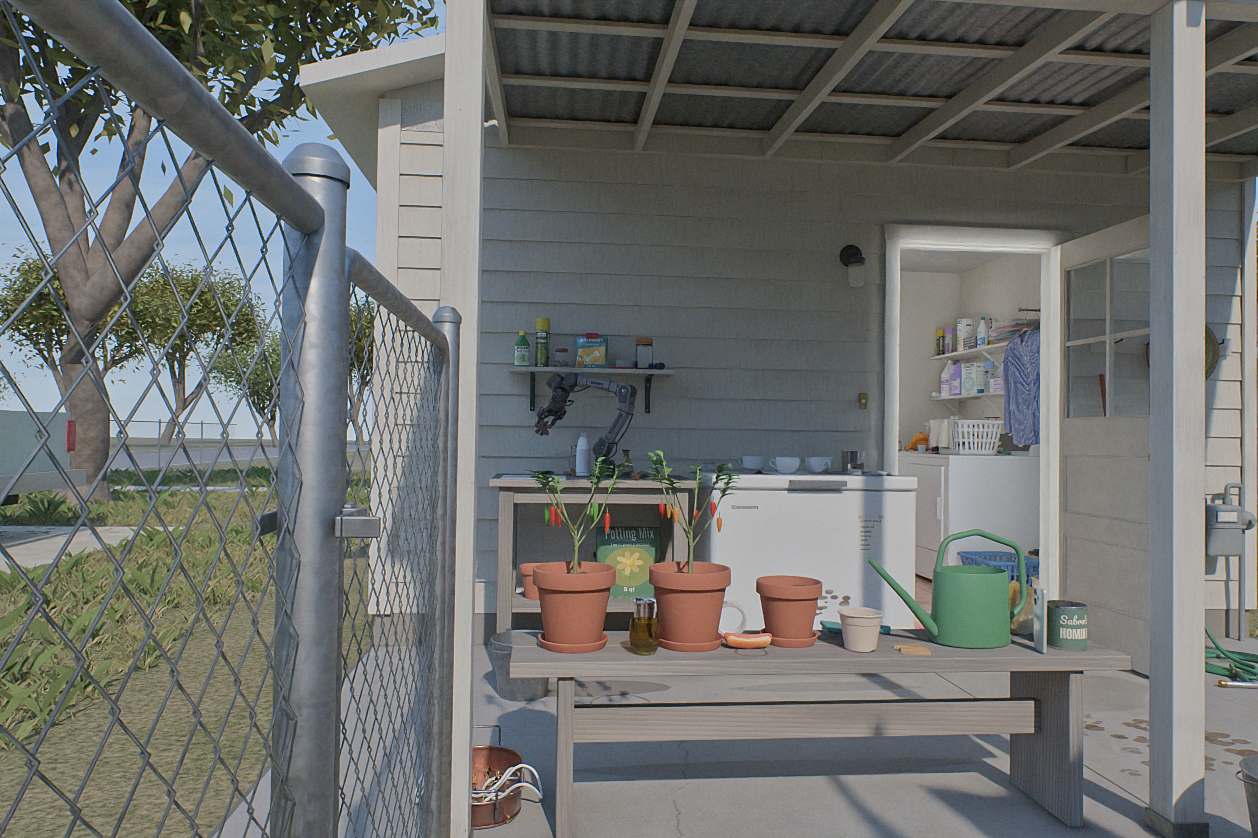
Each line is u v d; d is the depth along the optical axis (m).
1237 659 3.839
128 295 0.451
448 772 1.798
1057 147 3.880
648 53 3.174
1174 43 2.155
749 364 4.147
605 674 2.058
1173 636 2.123
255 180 0.624
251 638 0.651
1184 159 2.151
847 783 2.443
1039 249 4.350
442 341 1.664
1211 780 2.504
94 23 0.394
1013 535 5.656
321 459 0.785
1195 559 2.132
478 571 4.001
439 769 1.734
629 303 4.094
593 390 4.070
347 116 4.150
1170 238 2.155
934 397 7.110
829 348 4.195
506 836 2.090
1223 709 3.177
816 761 2.606
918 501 6.060
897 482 3.579
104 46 0.409
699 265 4.135
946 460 5.667
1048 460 4.340
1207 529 4.222
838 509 3.555
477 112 1.978
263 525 0.777
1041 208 4.319
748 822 2.186
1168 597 2.140
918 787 2.422
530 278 4.057
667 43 2.893
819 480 3.528
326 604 0.789
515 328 4.038
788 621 2.222
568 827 2.059
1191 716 2.123
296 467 0.778
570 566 2.313
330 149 0.801
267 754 0.691
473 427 1.962
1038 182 4.319
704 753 2.658
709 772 2.508
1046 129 3.965
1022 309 5.378
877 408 4.213
